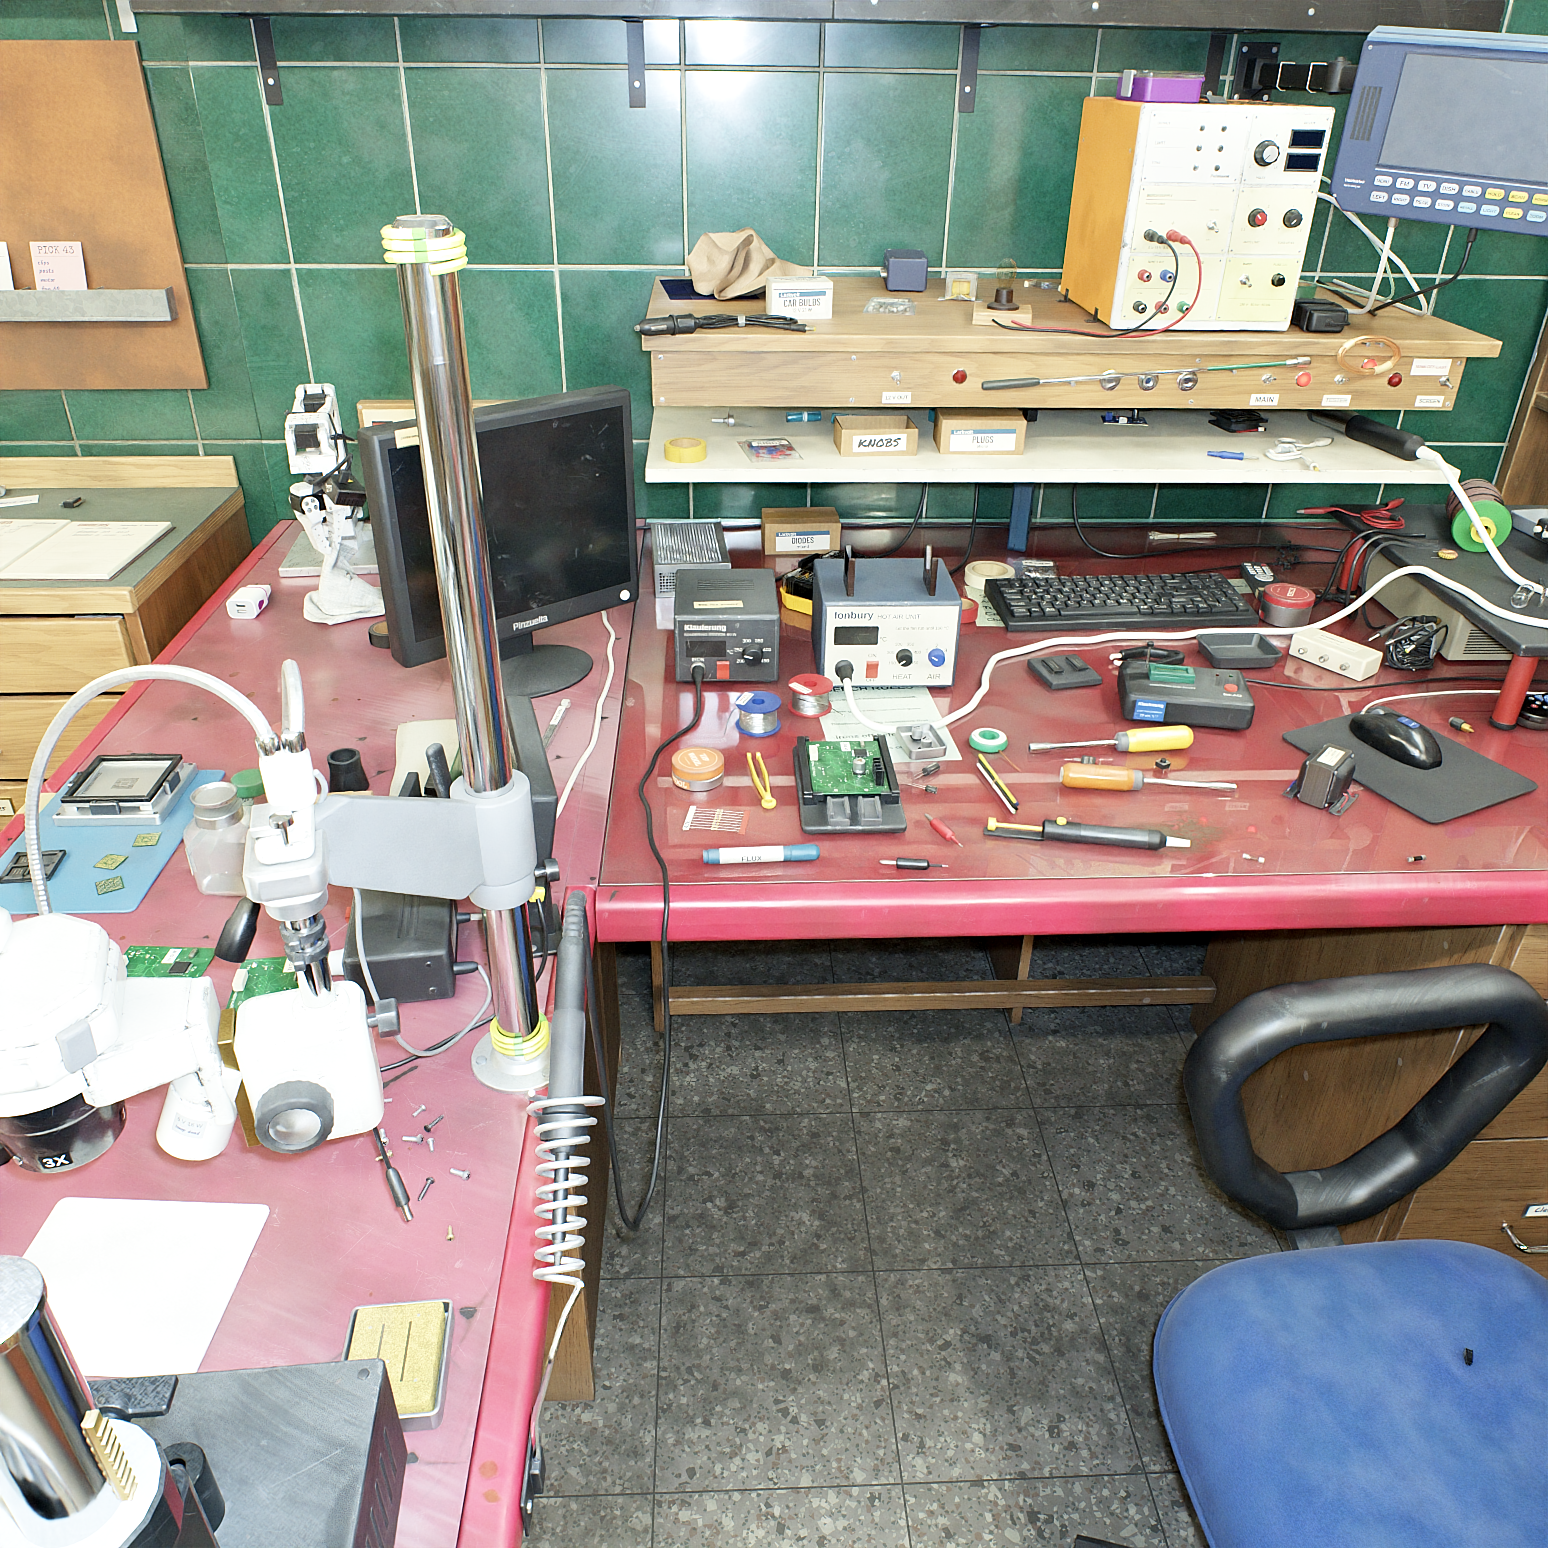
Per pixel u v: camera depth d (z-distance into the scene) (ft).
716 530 6.141
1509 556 5.293
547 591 4.898
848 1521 4.661
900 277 5.748
